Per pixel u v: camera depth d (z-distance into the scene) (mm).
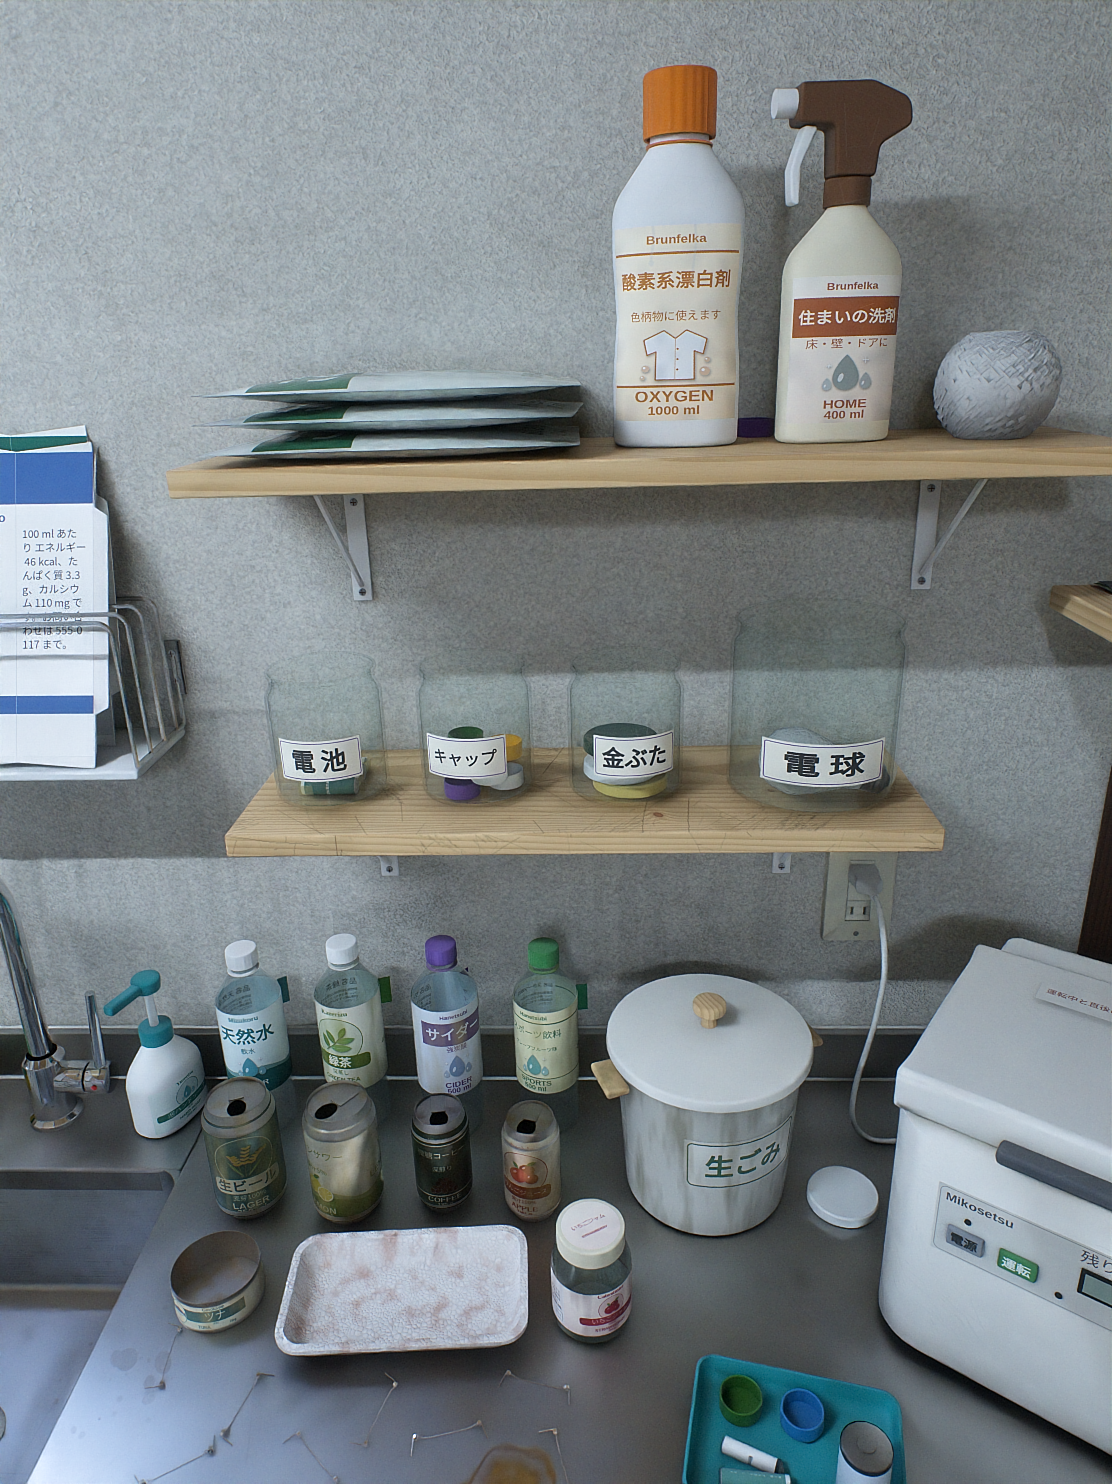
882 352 740
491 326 850
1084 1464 716
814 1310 836
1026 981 821
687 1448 715
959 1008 791
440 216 822
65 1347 1001
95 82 797
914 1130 737
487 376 713
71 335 866
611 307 841
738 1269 876
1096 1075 715
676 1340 815
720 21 766
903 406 860
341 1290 864
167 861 1048
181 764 1008
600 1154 1005
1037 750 967
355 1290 864
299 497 908
